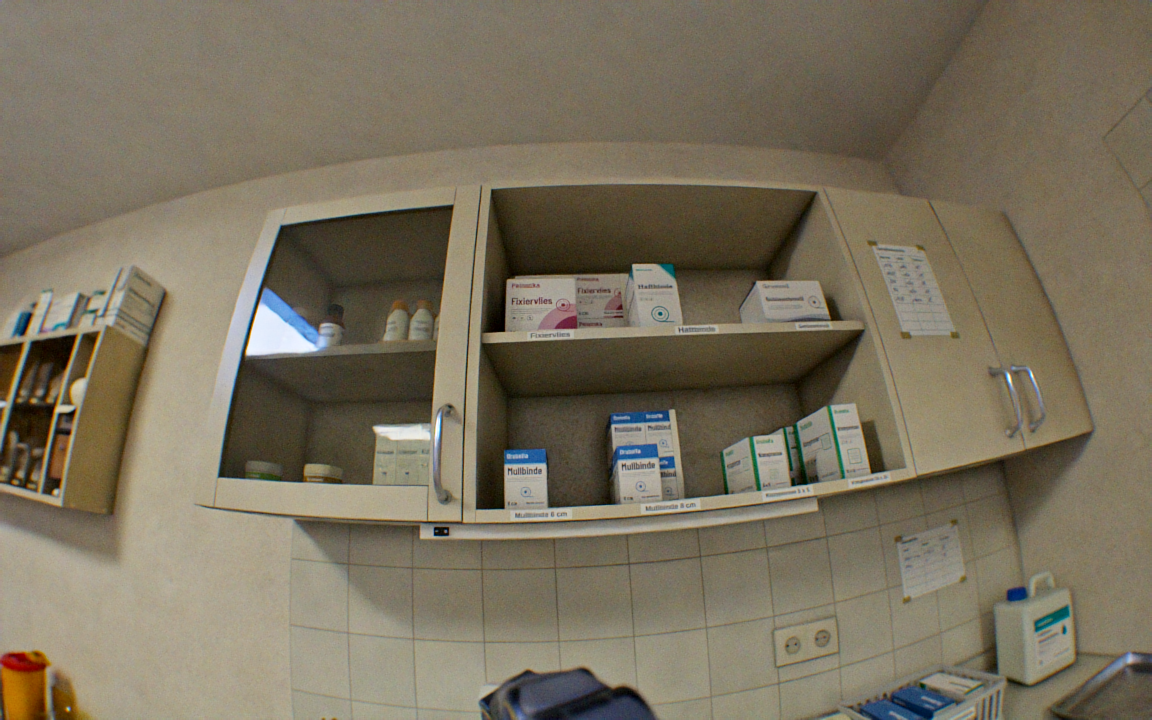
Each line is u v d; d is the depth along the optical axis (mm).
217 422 598
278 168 1227
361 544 817
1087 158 578
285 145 1148
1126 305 538
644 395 964
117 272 908
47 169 885
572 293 767
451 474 586
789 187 822
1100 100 503
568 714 177
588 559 826
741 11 886
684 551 834
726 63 1035
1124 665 393
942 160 1055
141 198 1176
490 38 944
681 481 754
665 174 1250
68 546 726
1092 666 463
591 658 747
